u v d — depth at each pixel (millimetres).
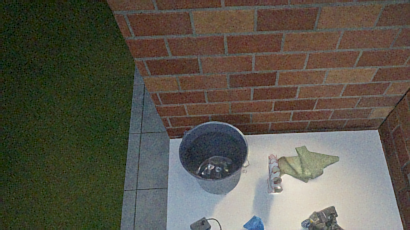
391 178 1412
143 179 2146
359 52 1021
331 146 1347
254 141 1353
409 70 1122
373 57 1046
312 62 1053
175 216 1227
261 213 1233
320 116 1380
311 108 1316
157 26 878
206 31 904
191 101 1220
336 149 1341
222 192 1235
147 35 906
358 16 886
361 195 1263
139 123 2314
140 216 2048
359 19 896
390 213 1235
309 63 1057
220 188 1175
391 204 1249
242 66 1051
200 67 1049
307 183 1281
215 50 976
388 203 1251
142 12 837
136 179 2145
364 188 1274
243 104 1261
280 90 1188
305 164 1272
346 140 1358
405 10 877
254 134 1501
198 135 1138
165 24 873
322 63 1060
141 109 2361
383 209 1241
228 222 1219
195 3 817
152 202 2084
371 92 1232
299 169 1277
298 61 1045
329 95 1235
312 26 910
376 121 1447
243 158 1094
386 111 1371
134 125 2308
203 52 981
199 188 1271
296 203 1249
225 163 1310
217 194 1257
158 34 905
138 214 2053
